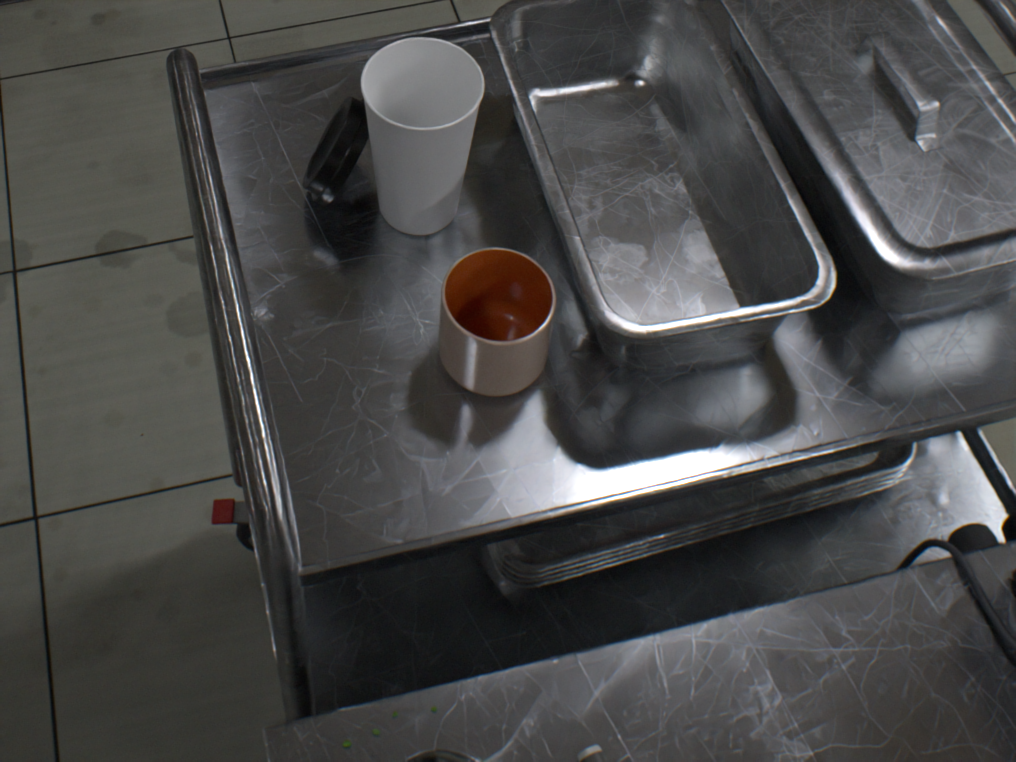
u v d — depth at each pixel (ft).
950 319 3.465
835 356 3.404
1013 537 3.648
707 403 3.328
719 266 3.588
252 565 5.990
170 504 6.190
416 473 3.227
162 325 6.822
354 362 3.430
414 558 3.091
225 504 5.819
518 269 3.370
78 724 5.560
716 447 3.250
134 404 6.533
